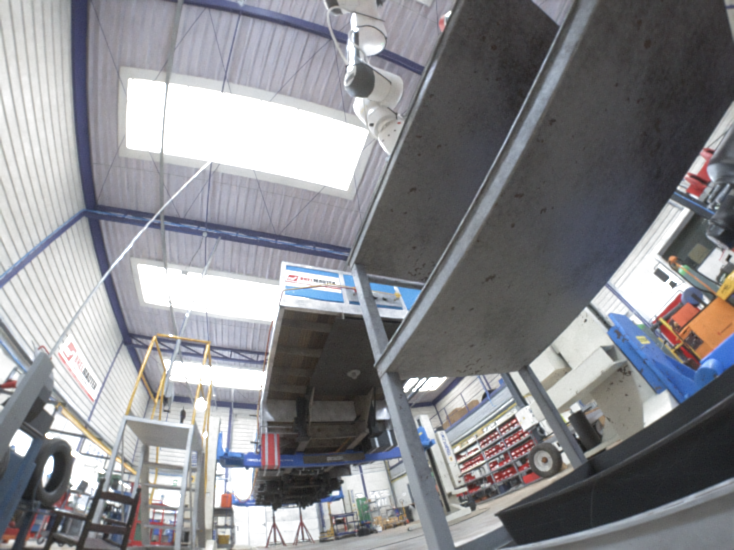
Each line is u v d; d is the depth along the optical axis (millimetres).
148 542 1818
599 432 4764
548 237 346
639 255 8455
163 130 5199
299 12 4870
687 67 199
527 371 608
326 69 5914
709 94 226
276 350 3461
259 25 4871
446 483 4636
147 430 1976
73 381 5828
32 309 4185
